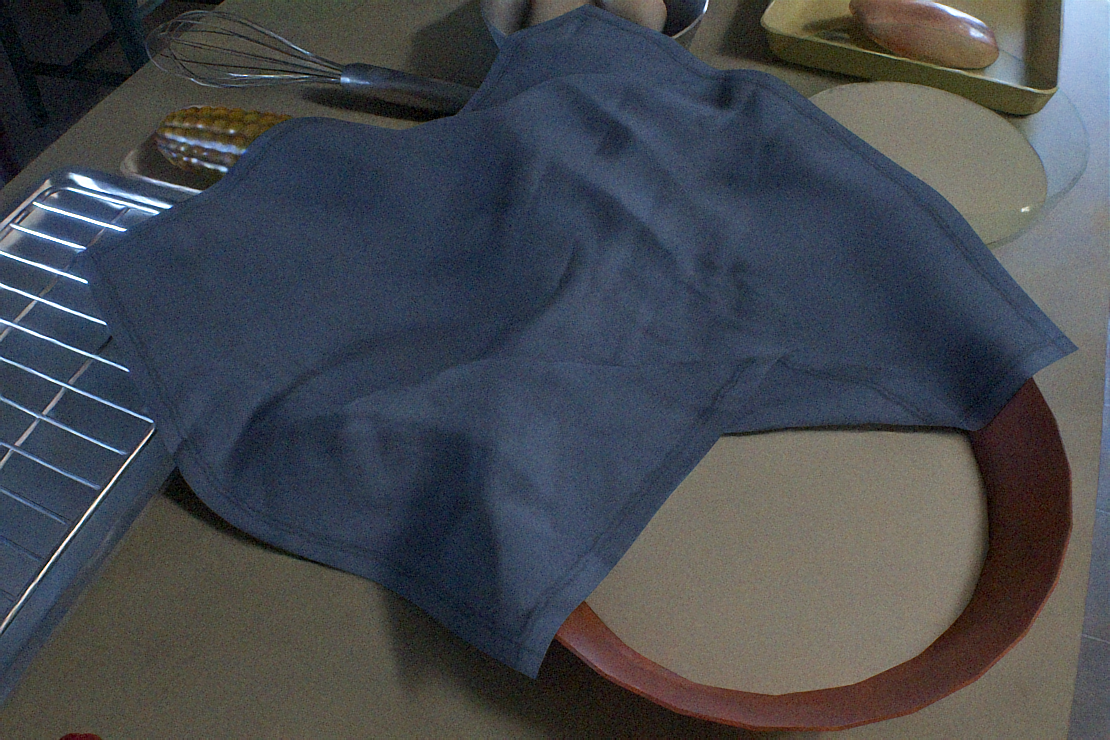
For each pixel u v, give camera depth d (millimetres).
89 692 357
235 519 399
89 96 2320
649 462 400
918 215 432
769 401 413
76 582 370
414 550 388
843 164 452
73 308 467
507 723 349
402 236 491
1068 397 438
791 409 407
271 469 390
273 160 510
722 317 449
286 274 476
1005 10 670
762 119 481
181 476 426
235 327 452
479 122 492
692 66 546
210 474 408
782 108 484
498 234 465
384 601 383
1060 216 522
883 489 390
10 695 338
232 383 435
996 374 402
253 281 472
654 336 443
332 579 390
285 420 396
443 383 390
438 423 390
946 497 388
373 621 377
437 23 677
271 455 392
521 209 458
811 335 443
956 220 429
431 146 497
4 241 528
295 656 368
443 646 370
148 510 397
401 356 424
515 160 469
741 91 502
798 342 443
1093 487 404
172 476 407
